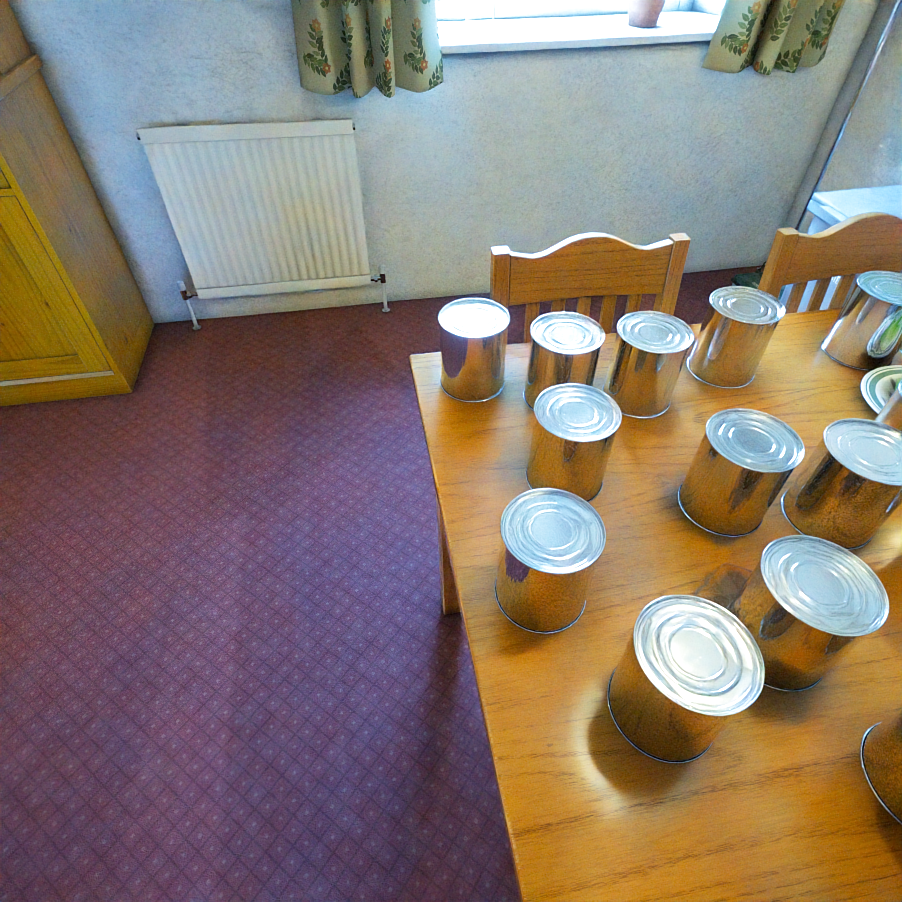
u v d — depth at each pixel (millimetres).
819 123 2261
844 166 2206
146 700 1289
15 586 1491
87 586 1490
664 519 716
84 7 1640
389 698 1290
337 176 1998
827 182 2292
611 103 2062
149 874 1073
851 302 898
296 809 1142
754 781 514
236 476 1756
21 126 1570
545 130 2086
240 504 1679
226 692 1300
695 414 852
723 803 502
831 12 1915
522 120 2048
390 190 2132
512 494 743
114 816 1136
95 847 1102
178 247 2142
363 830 1117
